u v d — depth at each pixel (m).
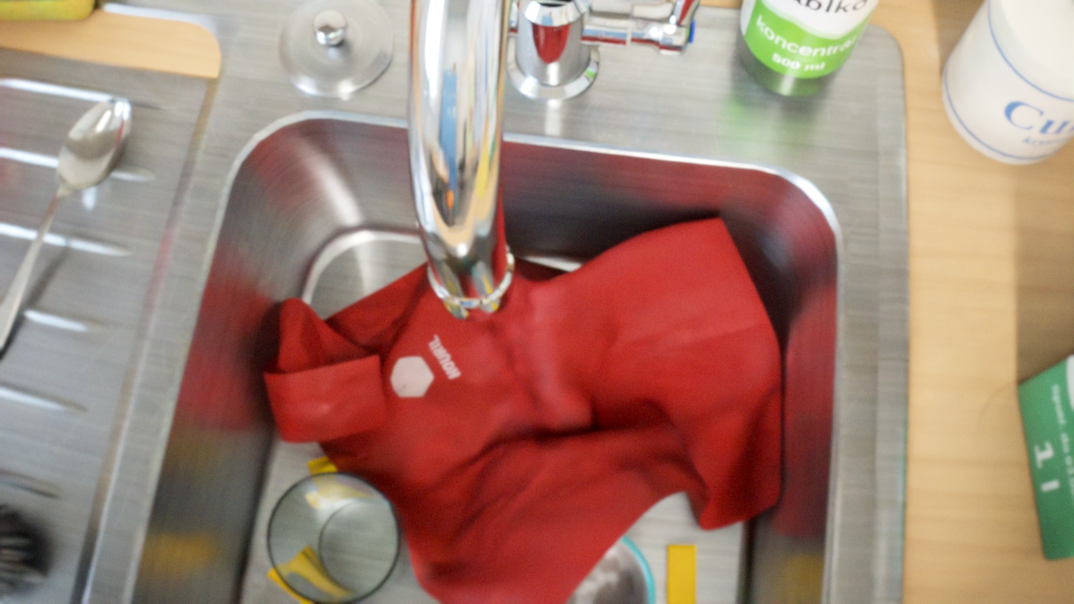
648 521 0.592
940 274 0.521
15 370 0.499
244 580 0.570
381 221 0.685
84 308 0.519
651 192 0.596
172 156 0.566
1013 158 0.547
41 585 0.441
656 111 0.572
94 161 0.560
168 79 0.592
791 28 0.513
